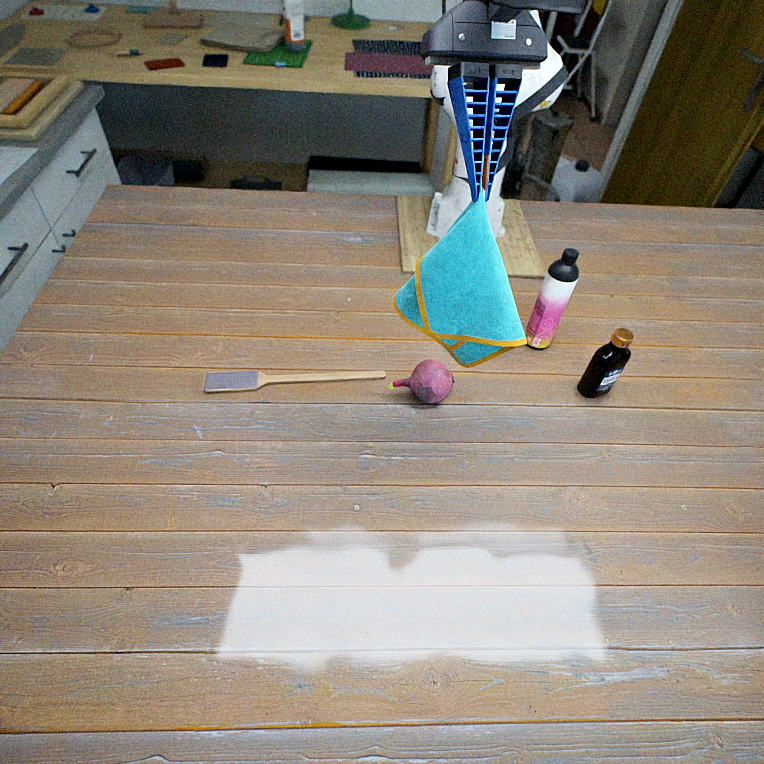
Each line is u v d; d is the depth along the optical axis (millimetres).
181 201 1277
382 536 738
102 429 830
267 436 839
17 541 705
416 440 849
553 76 954
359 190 2290
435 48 480
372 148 2806
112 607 657
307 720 589
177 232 1192
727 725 608
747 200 2959
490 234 571
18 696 590
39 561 689
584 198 2606
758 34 1831
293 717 590
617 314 1085
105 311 1008
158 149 2789
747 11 1891
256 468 799
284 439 837
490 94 519
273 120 2685
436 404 901
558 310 923
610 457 848
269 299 1057
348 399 898
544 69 944
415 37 2203
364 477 799
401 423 870
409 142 2785
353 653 637
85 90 1721
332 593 683
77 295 1034
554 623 673
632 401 929
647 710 614
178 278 1085
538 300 934
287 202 1300
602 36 3909
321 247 1183
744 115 1881
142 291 1052
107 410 855
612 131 3833
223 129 2715
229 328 996
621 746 589
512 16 479
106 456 799
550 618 677
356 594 683
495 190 1114
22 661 612
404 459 824
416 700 608
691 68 2212
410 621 665
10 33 1975
